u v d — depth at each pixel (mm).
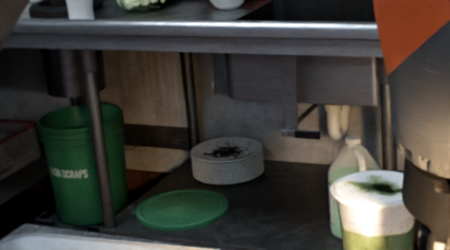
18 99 3794
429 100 615
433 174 676
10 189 3253
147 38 2513
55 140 3030
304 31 2299
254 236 2709
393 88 647
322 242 2632
